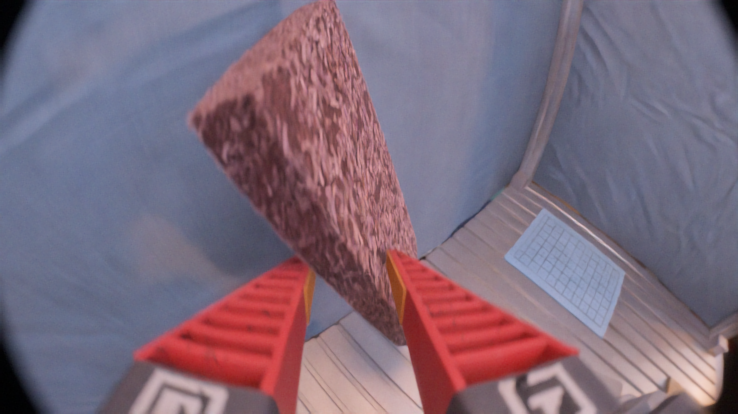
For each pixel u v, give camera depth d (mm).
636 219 474
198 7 109
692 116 269
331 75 104
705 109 236
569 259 519
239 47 141
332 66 109
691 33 200
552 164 644
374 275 125
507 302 468
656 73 306
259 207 82
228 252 226
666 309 370
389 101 261
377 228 144
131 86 107
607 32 360
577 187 608
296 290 92
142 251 158
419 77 266
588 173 564
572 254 528
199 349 52
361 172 129
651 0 237
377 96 247
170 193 162
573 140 563
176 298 201
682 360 265
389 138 292
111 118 106
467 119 370
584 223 598
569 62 465
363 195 123
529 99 509
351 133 123
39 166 74
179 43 115
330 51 110
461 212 569
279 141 63
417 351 79
